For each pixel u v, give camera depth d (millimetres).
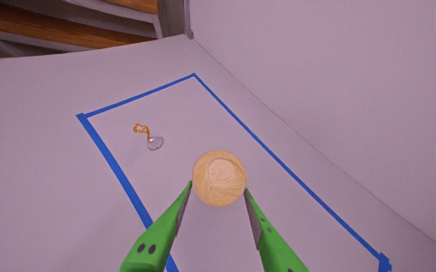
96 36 1058
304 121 554
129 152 434
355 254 434
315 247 418
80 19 1063
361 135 444
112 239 338
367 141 443
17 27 942
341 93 415
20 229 328
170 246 95
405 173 433
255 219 114
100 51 611
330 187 520
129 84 560
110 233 342
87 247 328
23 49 1083
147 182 404
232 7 521
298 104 530
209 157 145
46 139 413
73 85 508
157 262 76
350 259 425
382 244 464
